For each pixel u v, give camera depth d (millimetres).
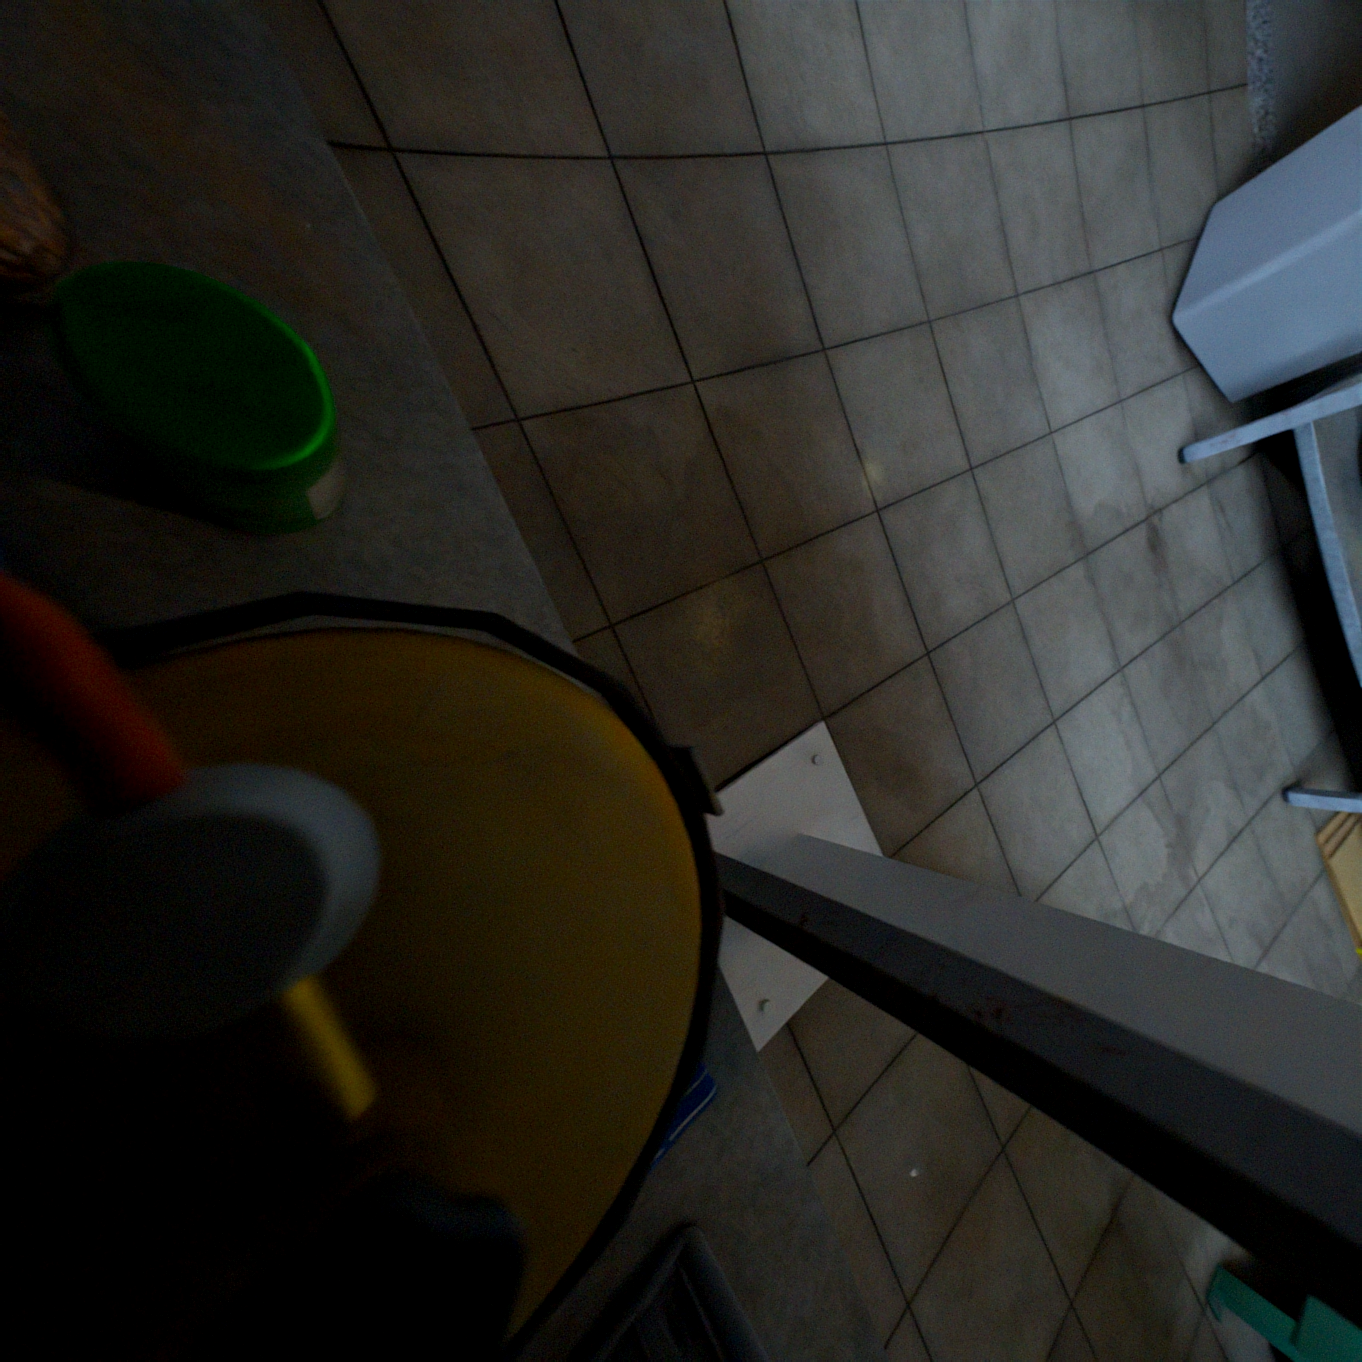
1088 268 1456
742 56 995
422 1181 111
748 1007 896
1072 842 1340
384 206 731
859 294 1104
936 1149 1081
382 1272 103
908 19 1178
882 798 1075
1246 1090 258
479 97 793
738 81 990
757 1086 681
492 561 567
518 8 825
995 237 1296
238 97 505
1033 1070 300
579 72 864
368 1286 102
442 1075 177
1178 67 1620
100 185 465
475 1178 181
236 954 127
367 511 520
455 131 776
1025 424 1334
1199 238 1685
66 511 440
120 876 120
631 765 263
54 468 440
